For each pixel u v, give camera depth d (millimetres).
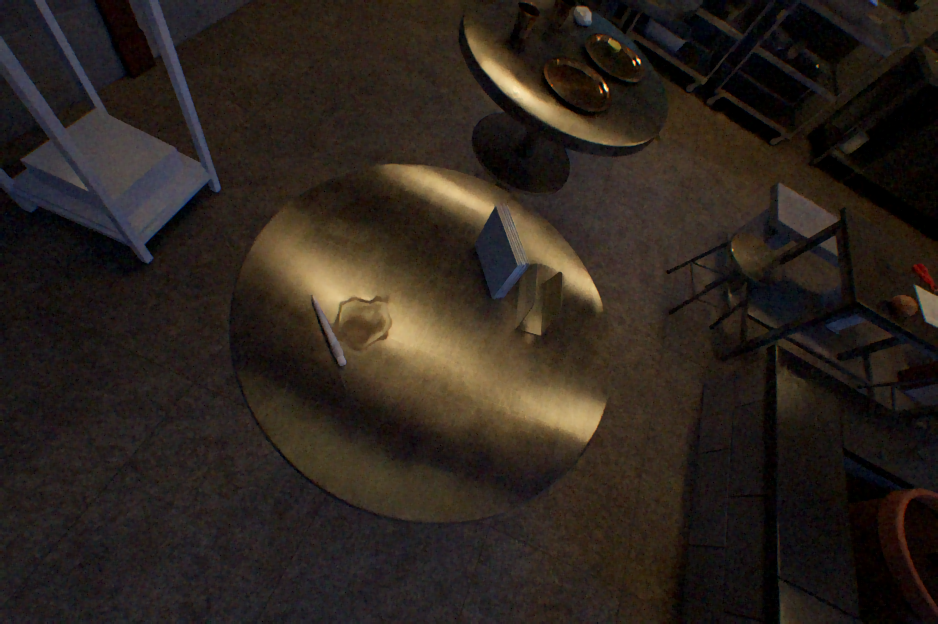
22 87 931
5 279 1408
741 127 3605
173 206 1557
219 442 1409
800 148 3803
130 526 1249
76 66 1425
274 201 1854
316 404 620
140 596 1194
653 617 1634
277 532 1357
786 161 3610
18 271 1430
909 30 3184
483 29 1174
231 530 1321
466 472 650
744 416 1867
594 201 2561
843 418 1803
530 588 1533
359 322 695
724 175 3185
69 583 1162
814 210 2485
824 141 3936
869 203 3781
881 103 3573
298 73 2215
